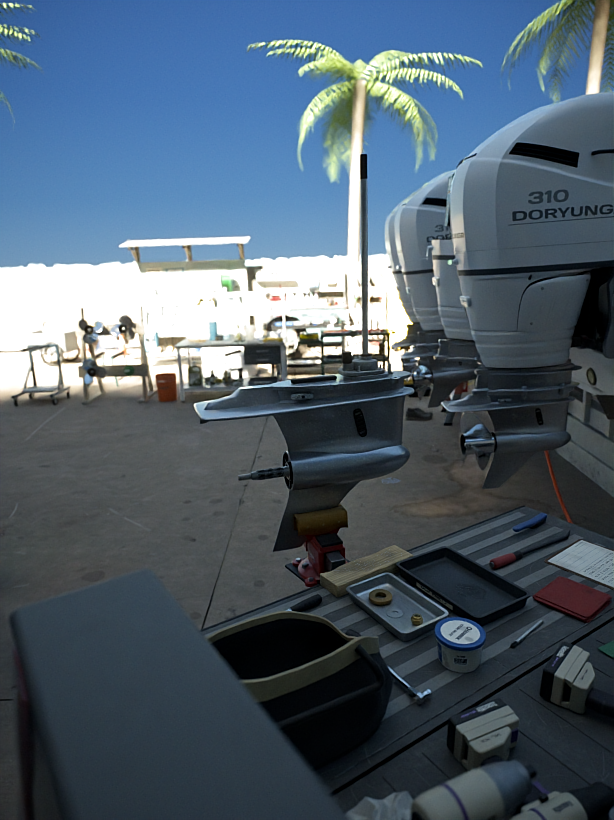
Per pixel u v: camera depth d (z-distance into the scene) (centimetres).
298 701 105.6
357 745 115.1
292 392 182.4
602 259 283.6
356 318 1306.6
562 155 270.3
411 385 829.7
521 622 153.2
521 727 119.8
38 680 56.8
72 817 42.6
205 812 42.5
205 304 840.6
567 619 153.8
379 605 162.1
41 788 54.7
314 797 43.4
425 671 136.2
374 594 165.4
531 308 291.7
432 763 112.2
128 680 56.3
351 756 113.5
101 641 62.3
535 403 319.1
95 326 802.7
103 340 1288.6
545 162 270.7
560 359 311.6
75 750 48.3
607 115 267.3
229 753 47.5
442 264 369.9
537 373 312.5
